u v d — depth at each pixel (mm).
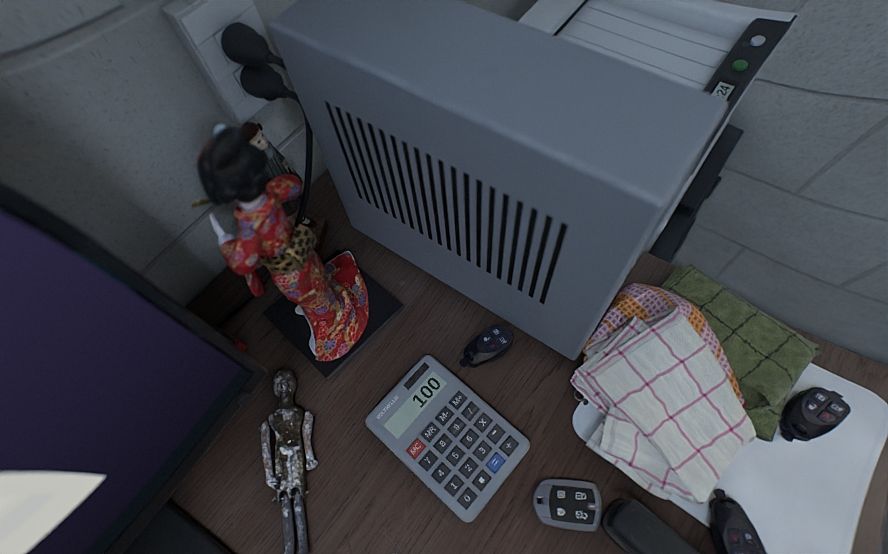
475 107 305
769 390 448
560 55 322
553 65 318
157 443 339
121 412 301
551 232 346
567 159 282
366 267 594
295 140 601
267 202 360
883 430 469
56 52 366
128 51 396
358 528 458
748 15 722
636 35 769
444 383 500
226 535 463
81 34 371
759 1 781
